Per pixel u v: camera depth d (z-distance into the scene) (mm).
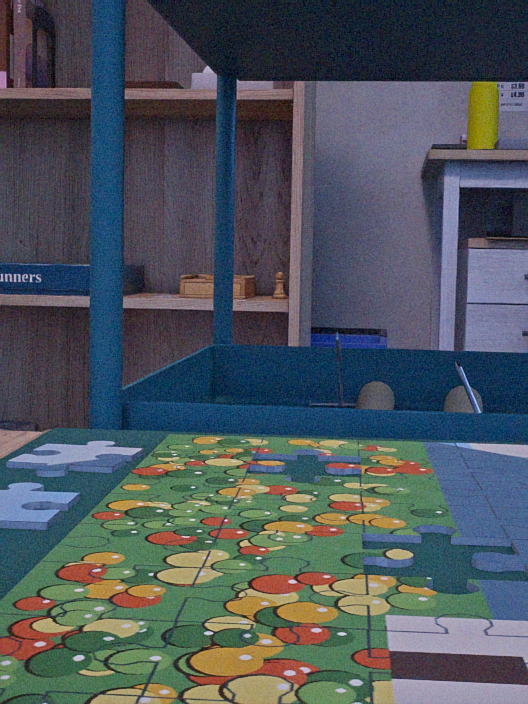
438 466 431
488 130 2694
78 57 2172
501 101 3129
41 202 2205
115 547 303
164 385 779
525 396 972
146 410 599
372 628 241
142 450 456
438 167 2767
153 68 2158
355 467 426
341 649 227
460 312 2778
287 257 2160
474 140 2704
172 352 2201
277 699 201
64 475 410
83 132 2183
